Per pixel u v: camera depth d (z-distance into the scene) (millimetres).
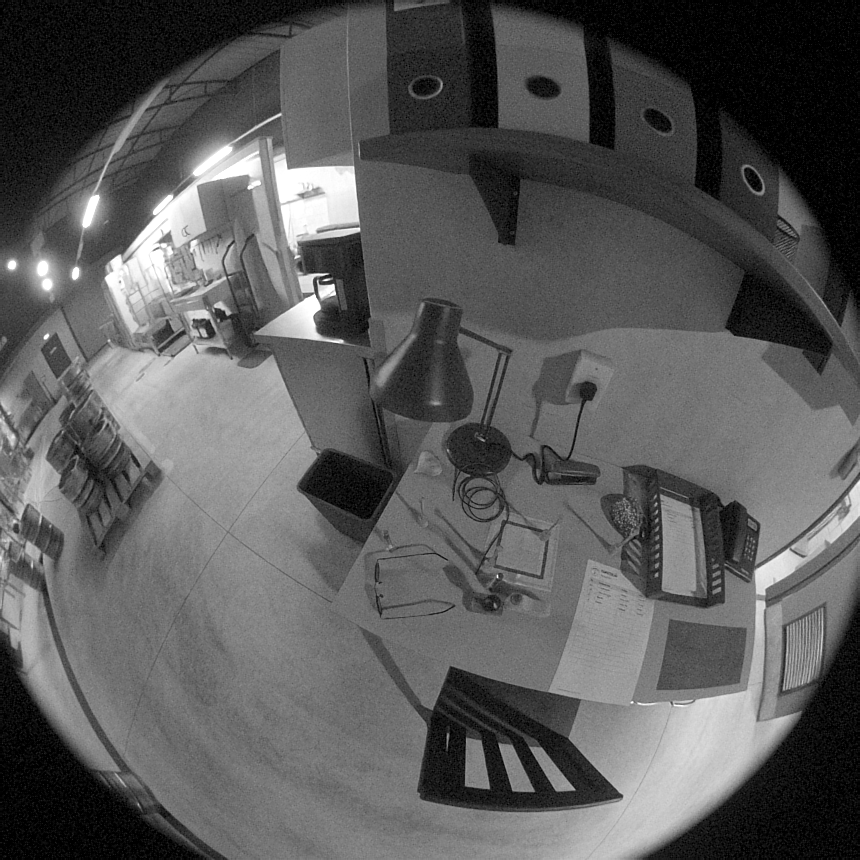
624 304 392
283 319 964
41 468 1697
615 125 68
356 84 181
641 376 475
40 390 2744
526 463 694
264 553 1280
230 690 805
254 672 890
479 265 468
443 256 480
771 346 222
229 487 1537
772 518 429
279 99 1633
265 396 2087
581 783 222
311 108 272
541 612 441
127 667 677
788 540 400
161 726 517
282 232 1822
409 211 422
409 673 946
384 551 564
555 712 516
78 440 1459
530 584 506
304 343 848
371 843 319
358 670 950
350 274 659
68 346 3689
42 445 2146
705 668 289
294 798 469
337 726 774
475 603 477
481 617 473
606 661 381
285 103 245
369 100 219
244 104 1501
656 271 310
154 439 1860
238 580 1176
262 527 1374
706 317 303
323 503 998
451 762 340
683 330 353
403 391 297
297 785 530
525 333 542
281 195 3697
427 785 246
